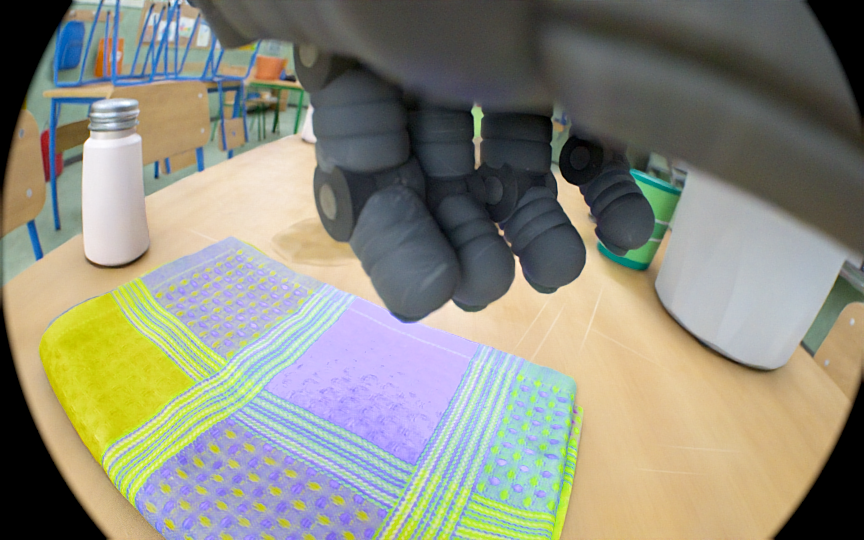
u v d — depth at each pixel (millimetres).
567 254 73
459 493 124
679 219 343
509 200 79
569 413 169
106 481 83
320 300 212
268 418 135
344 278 273
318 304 209
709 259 286
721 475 151
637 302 354
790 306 231
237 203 348
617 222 73
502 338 250
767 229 234
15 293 130
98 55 2018
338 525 101
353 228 60
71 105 1956
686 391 227
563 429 159
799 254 216
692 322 303
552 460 141
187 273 189
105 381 108
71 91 1043
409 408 160
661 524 124
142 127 596
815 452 159
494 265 69
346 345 189
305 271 268
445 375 183
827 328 1918
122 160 180
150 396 117
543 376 185
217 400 133
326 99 55
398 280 57
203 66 3954
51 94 1027
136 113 184
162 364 132
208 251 211
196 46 3618
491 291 70
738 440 179
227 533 80
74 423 87
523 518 118
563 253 73
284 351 176
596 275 394
